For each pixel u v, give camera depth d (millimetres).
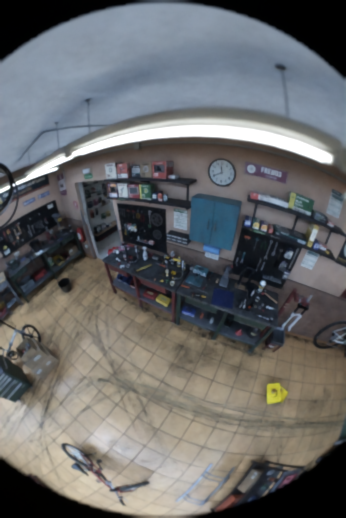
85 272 3833
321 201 1034
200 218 1762
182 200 1971
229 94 548
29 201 2795
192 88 548
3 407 739
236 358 2022
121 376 1887
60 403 1337
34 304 2881
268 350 2009
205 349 2224
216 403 1488
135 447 976
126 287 2998
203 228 1813
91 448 838
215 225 1670
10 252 2647
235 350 2138
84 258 4343
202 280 2239
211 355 2128
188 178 1765
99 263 4127
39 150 1461
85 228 3698
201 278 2287
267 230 1498
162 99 750
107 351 2215
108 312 2863
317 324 1691
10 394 901
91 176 2594
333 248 1145
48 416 1072
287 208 1195
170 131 496
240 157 1339
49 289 3307
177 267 2508
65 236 3628
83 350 2183
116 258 2685
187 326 2601
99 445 915
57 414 1161
